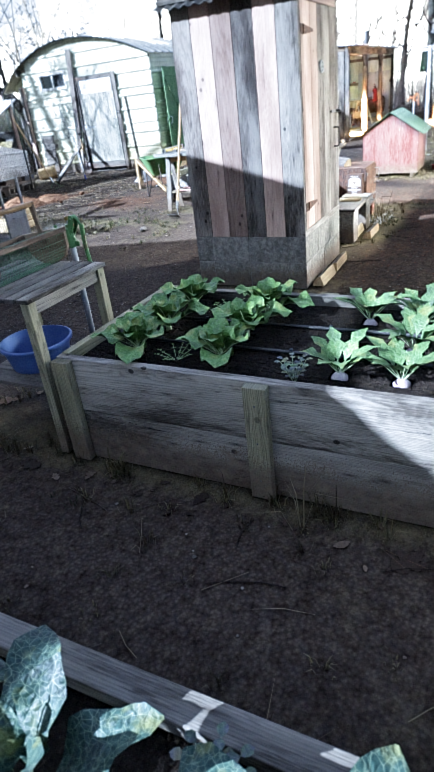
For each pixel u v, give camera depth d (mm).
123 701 964
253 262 4356
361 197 5474
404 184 7696
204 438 2189
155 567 1904
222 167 4099
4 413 3007
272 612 1691
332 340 2045
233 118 3898
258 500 2154
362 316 2506
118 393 2280
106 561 1953
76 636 1689
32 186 11602
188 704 945
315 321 2510
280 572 1826
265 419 1963
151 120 12453
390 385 1938
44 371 2385
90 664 1033
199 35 3735
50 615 1770
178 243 6038
